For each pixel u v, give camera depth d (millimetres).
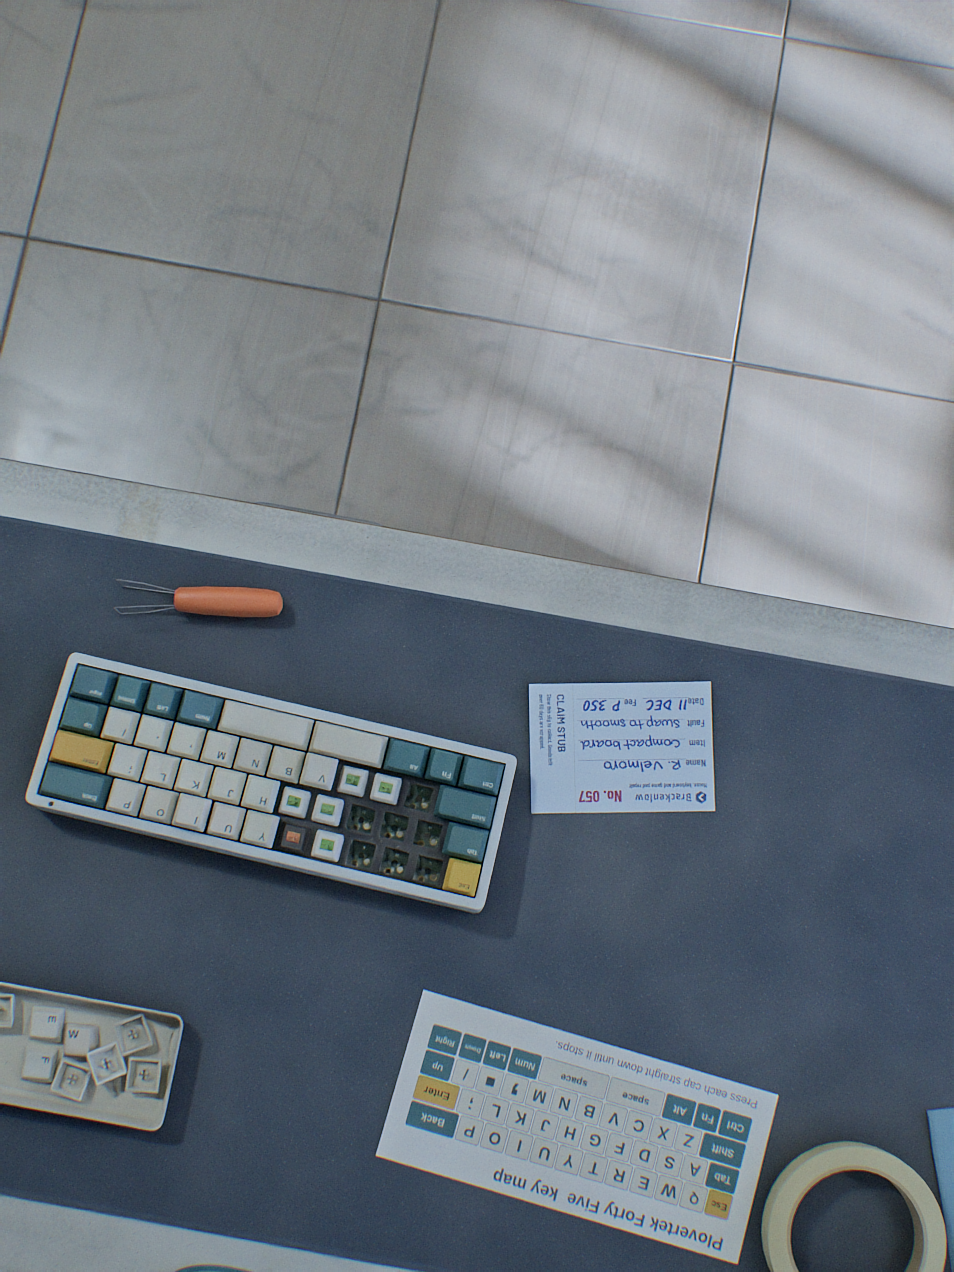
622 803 877
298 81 1768
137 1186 835
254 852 841
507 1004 856
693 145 1763
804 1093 851
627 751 881
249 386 1702
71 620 890
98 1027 848
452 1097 846
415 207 1743
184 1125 842
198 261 1726
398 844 852
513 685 888
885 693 892
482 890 841
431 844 857
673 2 1795
